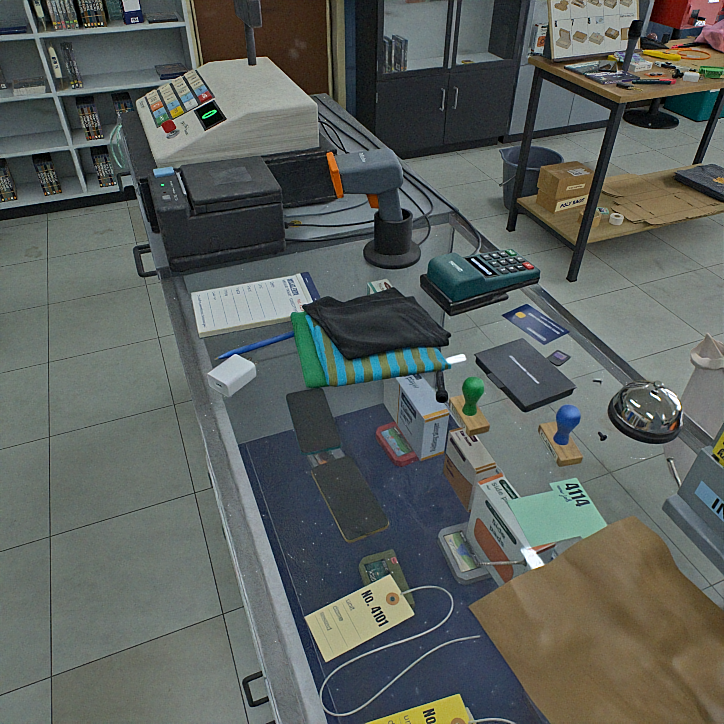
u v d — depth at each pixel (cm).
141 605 152.1
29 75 291.5
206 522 170.8
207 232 95.4
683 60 246.9
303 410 108.8
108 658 142.1
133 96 314.1
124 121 123.2
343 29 333.4
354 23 335.0
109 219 309.4
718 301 255.3
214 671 140.0
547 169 273.8
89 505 175.1
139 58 304.7
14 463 186.9
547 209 279.7
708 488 58.7
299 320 86.3
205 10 310.7
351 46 342.2
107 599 153.3
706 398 167.4
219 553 163.3
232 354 82.1
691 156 375.8
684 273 272.1
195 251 96.7
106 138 302.2
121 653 143.0
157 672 139.7
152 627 147.8
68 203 315.1
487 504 80.2
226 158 106.7
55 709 133.7
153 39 301.9
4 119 298.7
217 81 117.1
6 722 131.7
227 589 155.4
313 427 105.6
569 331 87.1
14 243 290.4
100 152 308.1
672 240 295.0
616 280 267.4
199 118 107.4
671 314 248.0
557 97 377.2
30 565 160.4
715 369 163.3
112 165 330.8
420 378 101.7
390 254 100.4
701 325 242.4
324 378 77.7
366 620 54.5
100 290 259.9
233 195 93.3
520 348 81.8
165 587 155.8
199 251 97.0
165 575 158.4
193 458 188.7
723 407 161.2
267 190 94.9
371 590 56.7
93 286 262.2
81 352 228.0
